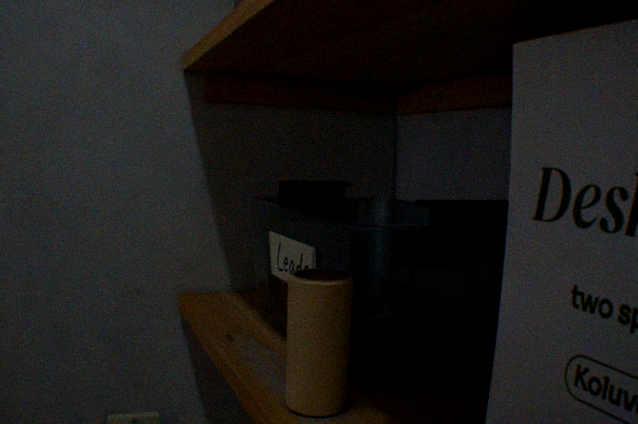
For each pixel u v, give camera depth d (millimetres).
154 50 668
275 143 749
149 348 700
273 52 552
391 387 434
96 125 647
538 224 309
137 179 676
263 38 485
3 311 614
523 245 322
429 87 720
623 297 247
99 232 661
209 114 707
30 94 607
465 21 388
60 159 632
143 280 690
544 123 303
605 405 252
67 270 647
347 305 377
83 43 628
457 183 700
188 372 726
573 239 282
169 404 718
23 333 627
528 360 313
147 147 677
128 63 655
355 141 799
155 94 674
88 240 656
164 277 702
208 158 712
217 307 653
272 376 448
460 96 660
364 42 488
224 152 720
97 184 655
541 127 306
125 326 685
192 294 708
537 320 307
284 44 510
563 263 289
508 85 581
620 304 249
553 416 288
